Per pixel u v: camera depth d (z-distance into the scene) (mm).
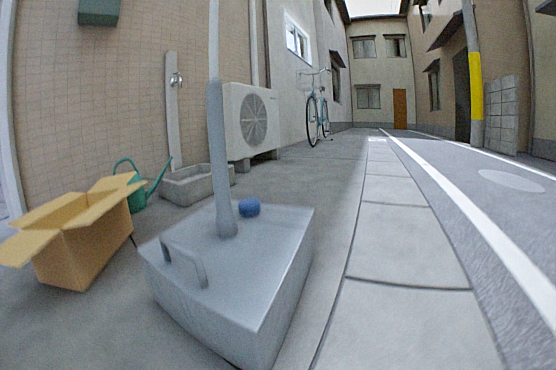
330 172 1352
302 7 3605
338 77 6723
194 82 1451
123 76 872
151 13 953
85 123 669
